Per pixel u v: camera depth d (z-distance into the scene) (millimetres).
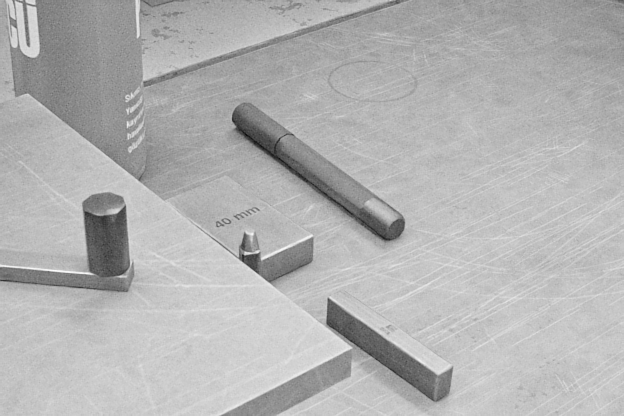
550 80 777
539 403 526
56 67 602
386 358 542
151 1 933
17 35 604
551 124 730
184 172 675
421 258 614
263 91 755
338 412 519
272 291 392
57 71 603
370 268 606
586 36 834
